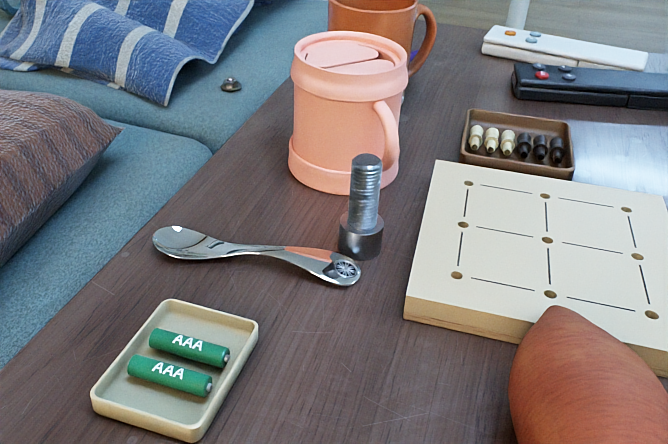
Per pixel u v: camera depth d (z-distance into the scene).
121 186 0.696
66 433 0.315
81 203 0.666
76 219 0.644
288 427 0.324
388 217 0.477
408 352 0.369
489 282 0.394
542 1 2.003
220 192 0.491
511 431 0.330
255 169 0.522
